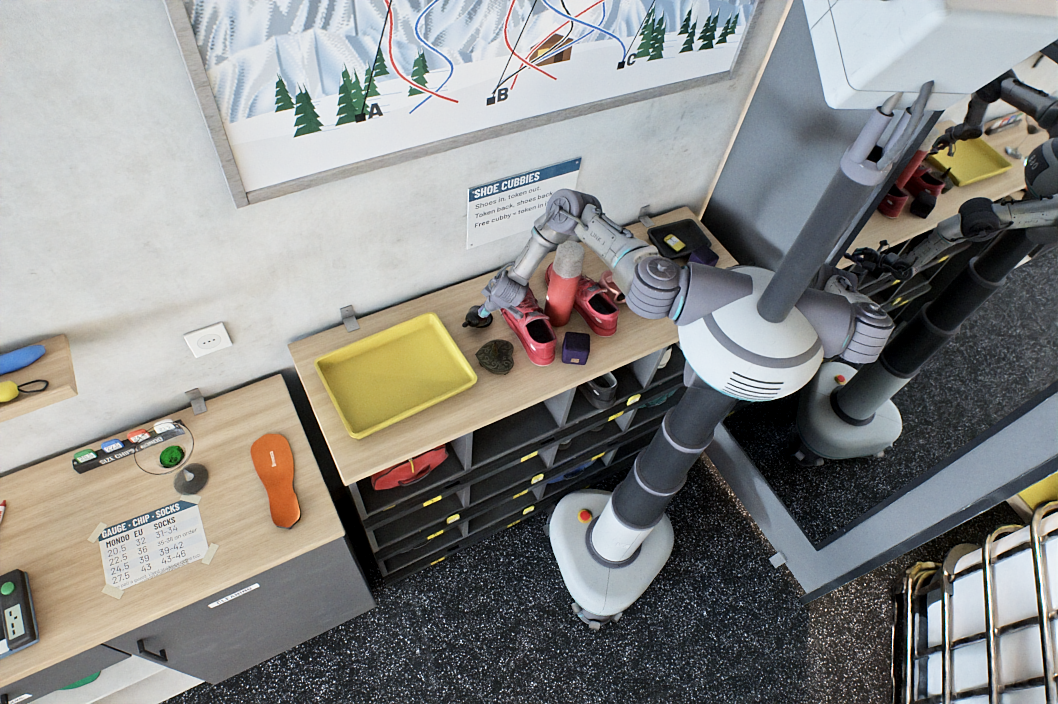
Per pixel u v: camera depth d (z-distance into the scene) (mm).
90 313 1178
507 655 2092
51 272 1069
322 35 985
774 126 1642
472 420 1452
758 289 1051
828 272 1273
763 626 2228
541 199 1591
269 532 1363
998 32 576
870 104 710
